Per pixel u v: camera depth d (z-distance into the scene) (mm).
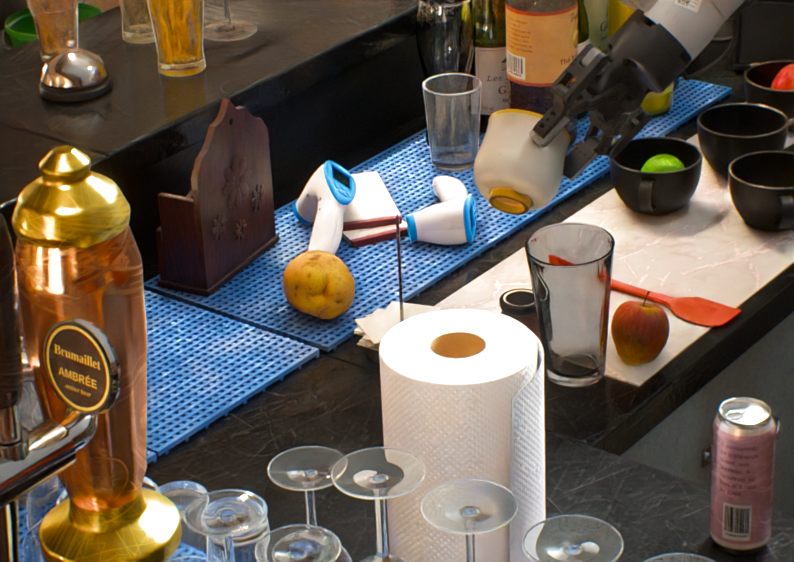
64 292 1146
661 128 2618
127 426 1202
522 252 2323
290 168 2525
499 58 2576
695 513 1833
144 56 2500
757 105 2515
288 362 2101
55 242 1136
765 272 2251
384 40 2584
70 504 1242
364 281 2268
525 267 2288
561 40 2485
